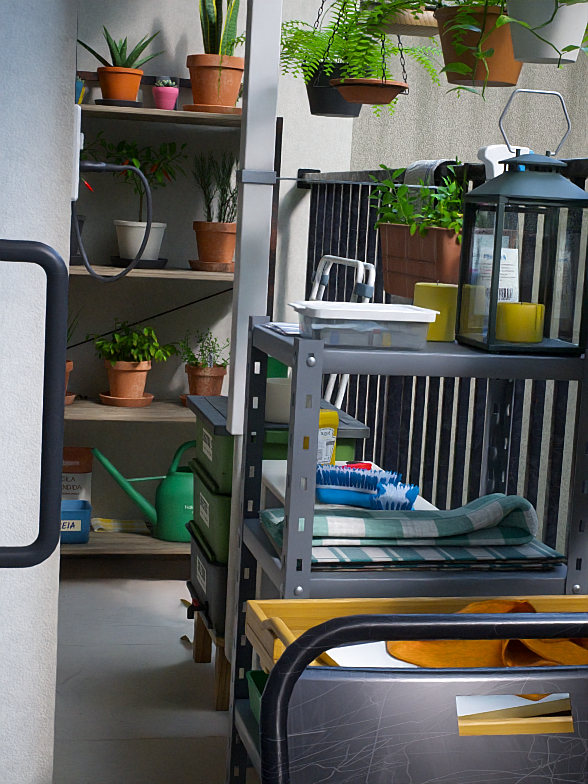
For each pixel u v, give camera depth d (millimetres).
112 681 3189
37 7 1655
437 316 1842
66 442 4193
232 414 2776
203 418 3054
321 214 4068
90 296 4147
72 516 3924
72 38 1669
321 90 3567
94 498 4235
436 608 1666
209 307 4228
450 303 1845
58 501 636
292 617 1624
